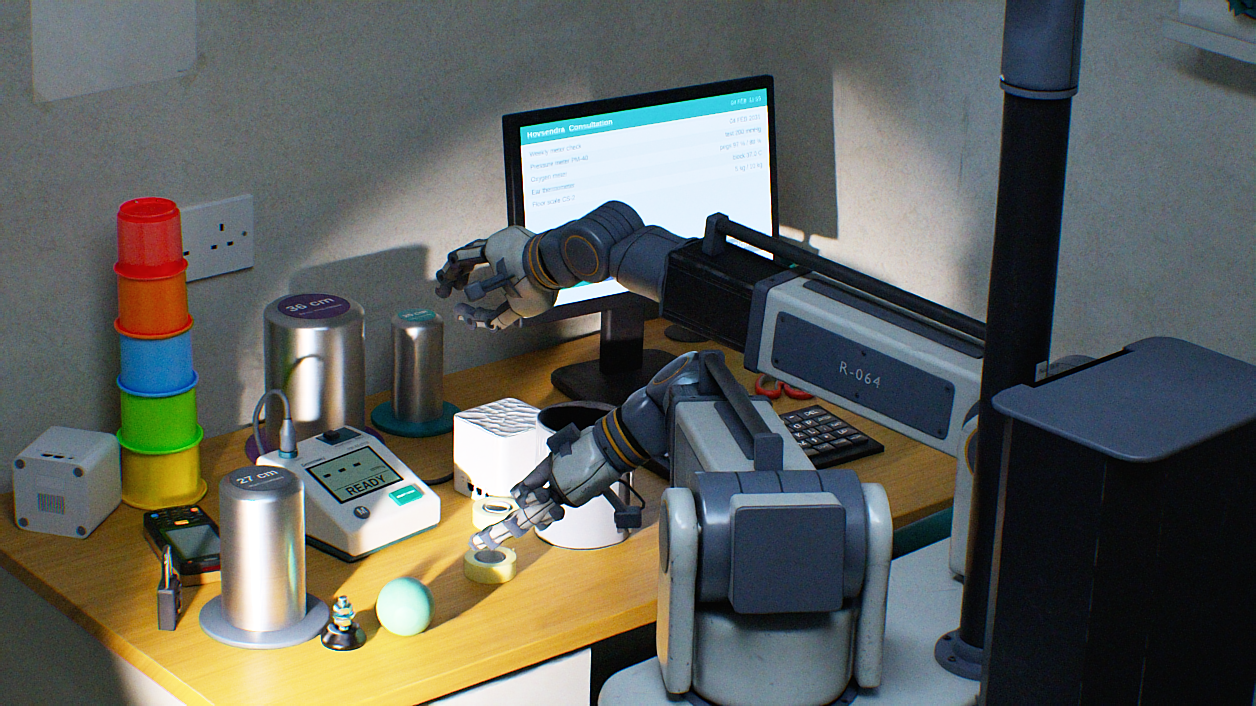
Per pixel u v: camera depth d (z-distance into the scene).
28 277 3.051
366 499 2.984
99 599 2.852
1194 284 3.184
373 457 3.042
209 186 3.175
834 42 3.563
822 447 3.255
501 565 2.920
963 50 3.389
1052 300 2.147
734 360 3.546
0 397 3.074
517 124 3.216
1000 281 2.138
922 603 2.367
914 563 2.441
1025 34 2.063
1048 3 2.046
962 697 2.210
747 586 2.113
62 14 2.976
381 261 3.375
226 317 3.248
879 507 2.156
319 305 3.171
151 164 3.113
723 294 2.551
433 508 3.020
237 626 2.784
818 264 2.506
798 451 2.273
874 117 3.536
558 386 3.427
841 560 2.117
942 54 3.418
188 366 3.034
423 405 3.291
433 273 3.435
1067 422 2.023
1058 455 2.018
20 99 2.975
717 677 2.170
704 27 3.606
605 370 3.446
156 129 3.103
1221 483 2.045
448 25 3.331
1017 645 2.092
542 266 2.717
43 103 2.996
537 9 3.414
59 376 3.118
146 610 2.833
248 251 3.229
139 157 3.100
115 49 3.034
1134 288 3.258
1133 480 1.990
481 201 3.450
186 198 3.159
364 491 2.991
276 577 2.761
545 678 2.872
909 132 3.493
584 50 3.484
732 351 3.575
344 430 3.080
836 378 2.480
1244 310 3.134
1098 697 2.056
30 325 3.072
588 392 3.392
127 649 2.768
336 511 2.953
